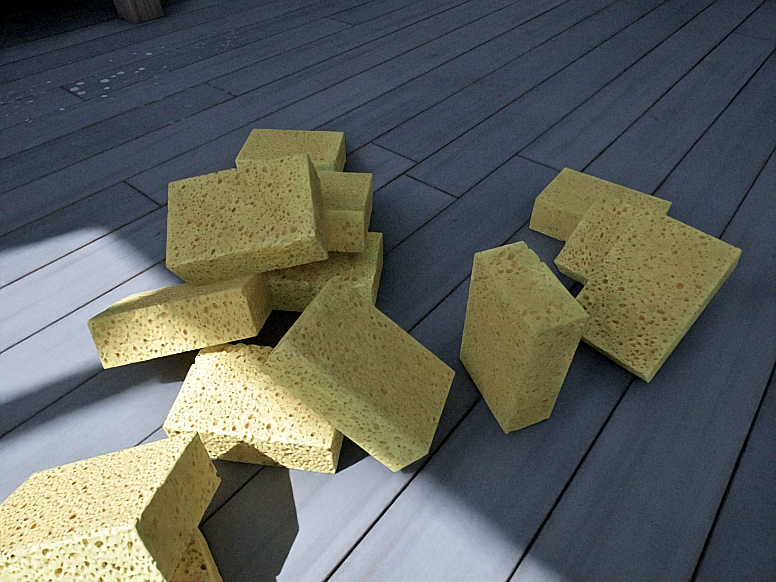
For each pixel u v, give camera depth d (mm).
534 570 325
